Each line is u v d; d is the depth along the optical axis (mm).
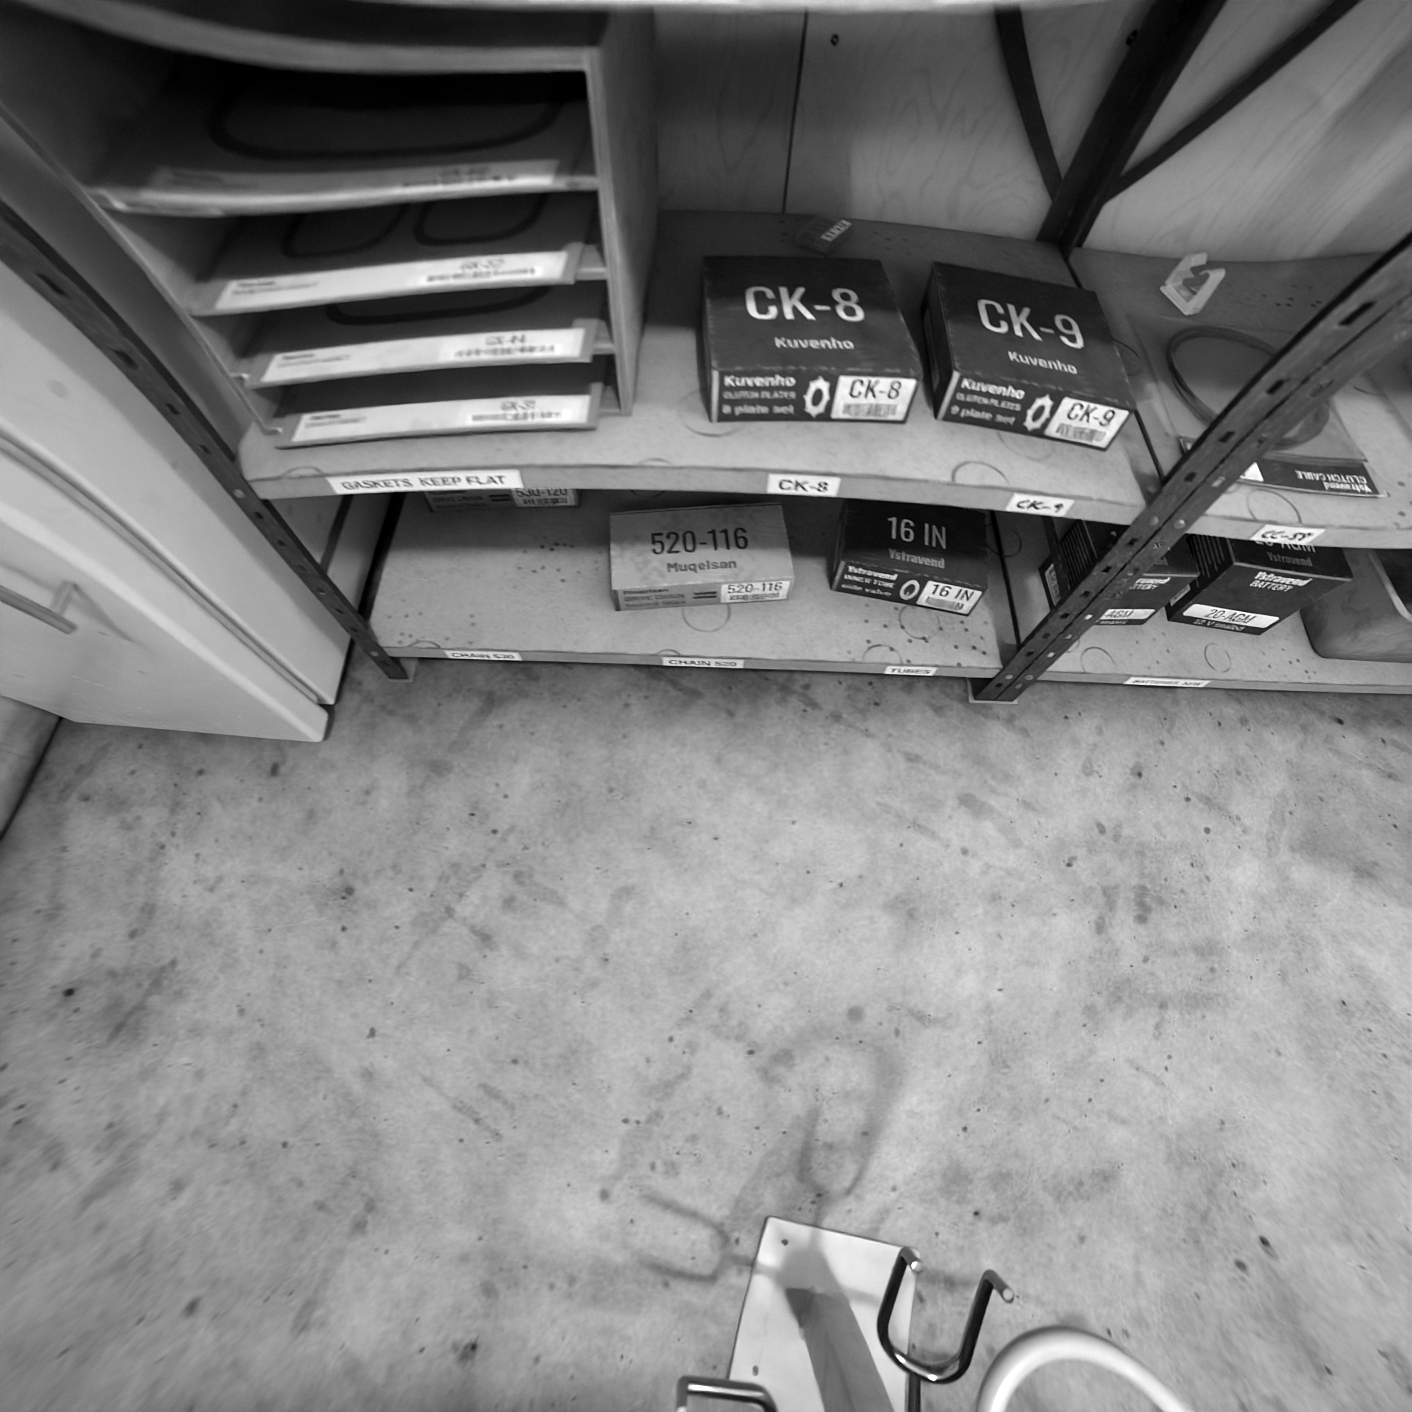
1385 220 701
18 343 421
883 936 846
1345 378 400
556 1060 782
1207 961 813
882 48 567
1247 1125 729
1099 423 542
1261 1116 733
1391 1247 693
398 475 563
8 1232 694
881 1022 801
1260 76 581
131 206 380
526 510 980
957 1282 666
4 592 442
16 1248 688
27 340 426
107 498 489
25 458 433
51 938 818
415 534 965
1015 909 855
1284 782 918
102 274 474
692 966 833
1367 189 674
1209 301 682
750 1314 651
